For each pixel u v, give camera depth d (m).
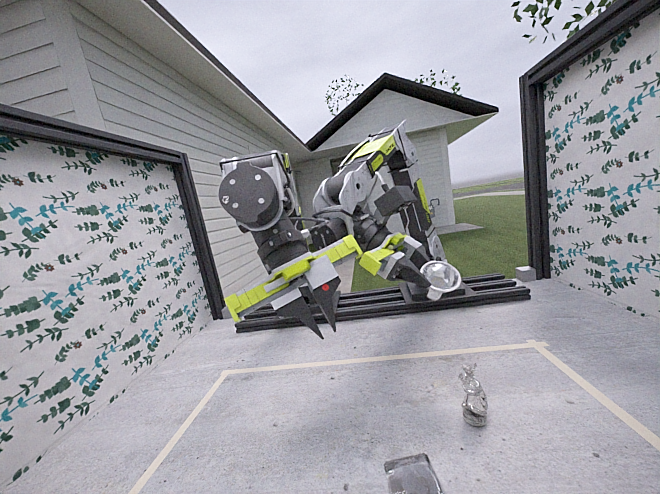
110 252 0.617
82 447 0.454
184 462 0.388
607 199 0.573
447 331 0.610
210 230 2.546
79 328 0.530
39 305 0.473
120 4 1.641
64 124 0.524
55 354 0.485
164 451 0.414
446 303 0.721
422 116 6.706
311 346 0.652
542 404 0.378
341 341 0.650
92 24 1.647
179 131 2.324
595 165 0.589
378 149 0.522
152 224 0.751
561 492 0.272
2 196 0.447
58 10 1.462
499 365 0.471
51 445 0.460
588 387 0.392
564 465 0.296
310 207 8.270
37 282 0.475
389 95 6.705
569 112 0.637
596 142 0.578
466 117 6.594
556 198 0.723
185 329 0.815
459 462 0.320
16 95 1.488
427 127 6.469
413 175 0.644
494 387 0.424
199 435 0.434
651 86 0.458
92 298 0.563
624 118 0.512
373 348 0.595
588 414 0.351
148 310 0.695
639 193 0.505
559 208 0.718
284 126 4.667
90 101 1.564
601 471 0.284
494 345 0.529
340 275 4.063
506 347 0.516
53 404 0.471
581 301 0.635
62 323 0.503
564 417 0.352
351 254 0.366
